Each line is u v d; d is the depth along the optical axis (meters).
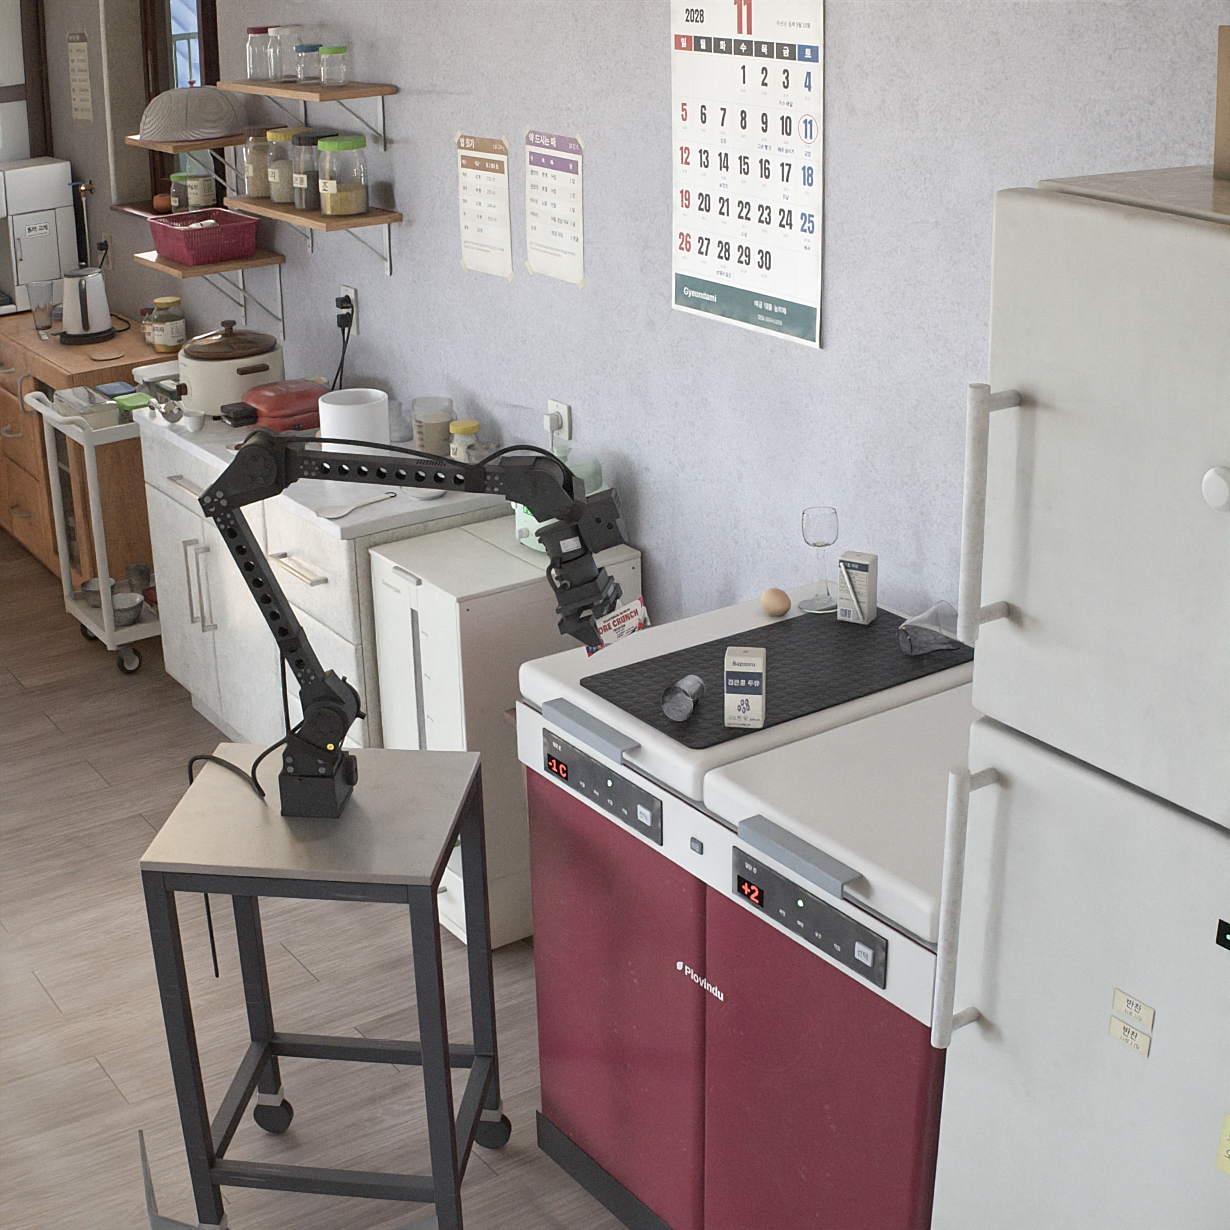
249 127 4.545
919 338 2.951
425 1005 2.665
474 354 4.149
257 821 2.741
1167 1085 1.821
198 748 4.772
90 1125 3.261
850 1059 2.330
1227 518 1.611
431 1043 2.689
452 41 3.931
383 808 2.777
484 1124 3.191
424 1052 2.696
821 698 2.662
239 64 4.873
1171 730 1.723
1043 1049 1.971
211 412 4.531
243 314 5.182
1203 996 1.756
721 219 3.294
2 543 6.351
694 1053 2.650
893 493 3.090
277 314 4.999
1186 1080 1.797
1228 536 1.614
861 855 2.238
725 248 3.303
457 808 2.776
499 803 3.703
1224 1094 1.755
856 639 2.866
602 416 3.773
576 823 2.783
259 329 5.123
